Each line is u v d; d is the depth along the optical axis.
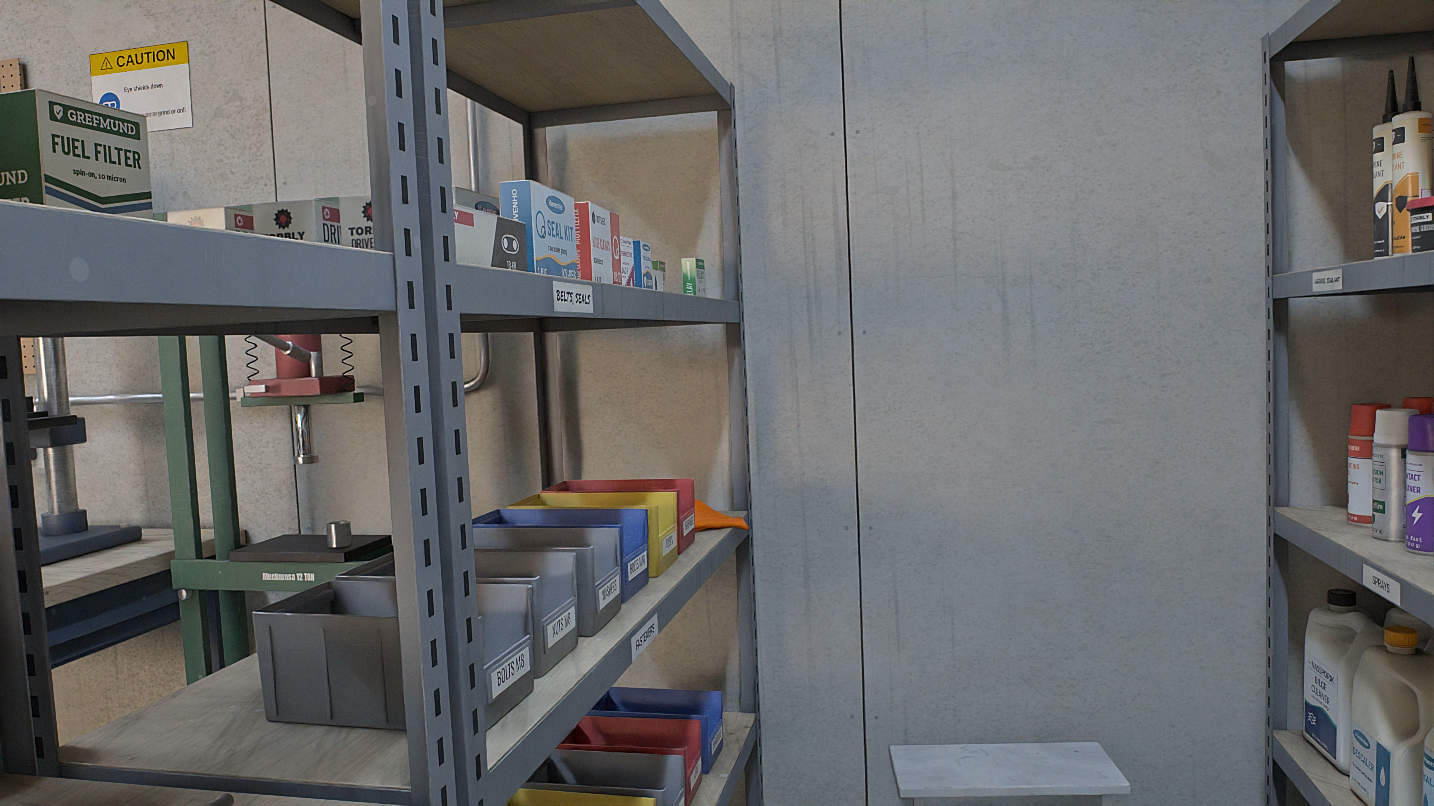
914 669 2.087
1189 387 1.931
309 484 2.363
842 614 2.112
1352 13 1.628
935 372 2.032
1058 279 1.968
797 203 2.067
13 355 0.870
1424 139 1.444
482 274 0.865
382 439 2.312
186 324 0.800
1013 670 2.044
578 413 2.204
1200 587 1.954
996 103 1.967
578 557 1.219
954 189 1.997
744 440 2.070
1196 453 1.937
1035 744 1.936
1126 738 2.006
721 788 1.756
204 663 2.074
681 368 2.146
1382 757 1.497
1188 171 1.901
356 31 1.466
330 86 2.274
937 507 2.052
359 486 2.335
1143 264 1.932
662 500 1.638
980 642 2.054
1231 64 1.871
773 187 2.075
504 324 1.964
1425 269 1.233
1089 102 1.930
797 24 2.039
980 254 1.996
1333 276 1.514
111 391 2.464
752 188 2.084
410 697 0.785
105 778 0.886
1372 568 1.412
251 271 0.568
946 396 2.031
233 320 0.791
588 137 2.152
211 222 0.864
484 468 2.263
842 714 2.128
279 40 2.293
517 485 2.248
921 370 2.038
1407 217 1.461
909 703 2.095
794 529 2.120
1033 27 1.942
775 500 2.124
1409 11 1.624
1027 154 1.962
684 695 1.943
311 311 0.775
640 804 1.489
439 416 0.785
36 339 2.190
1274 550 1.866
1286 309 1.831
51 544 2.093
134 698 2.520
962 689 2.069
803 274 2.075
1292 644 1.925
